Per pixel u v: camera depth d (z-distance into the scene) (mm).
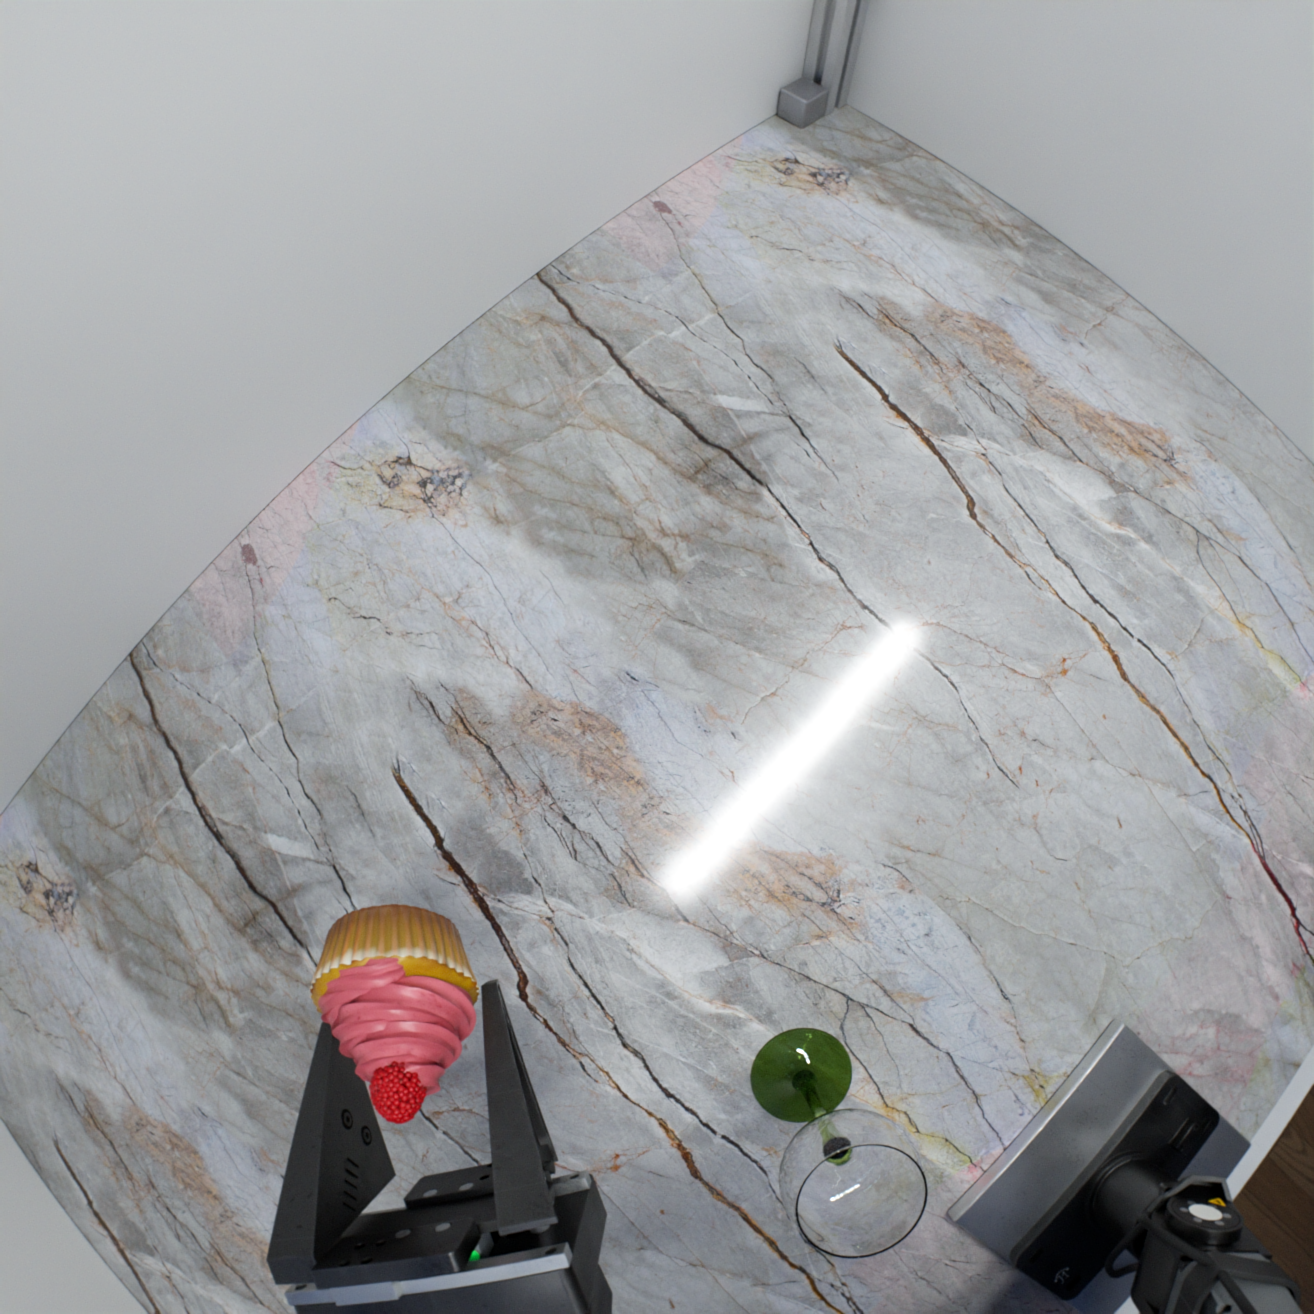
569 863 460
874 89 597
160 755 477
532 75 399
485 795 471
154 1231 382
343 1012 214
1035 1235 368
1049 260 583
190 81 246
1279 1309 194
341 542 516
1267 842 453
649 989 440
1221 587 504
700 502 521
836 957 444
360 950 222
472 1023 238
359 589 507
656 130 533
